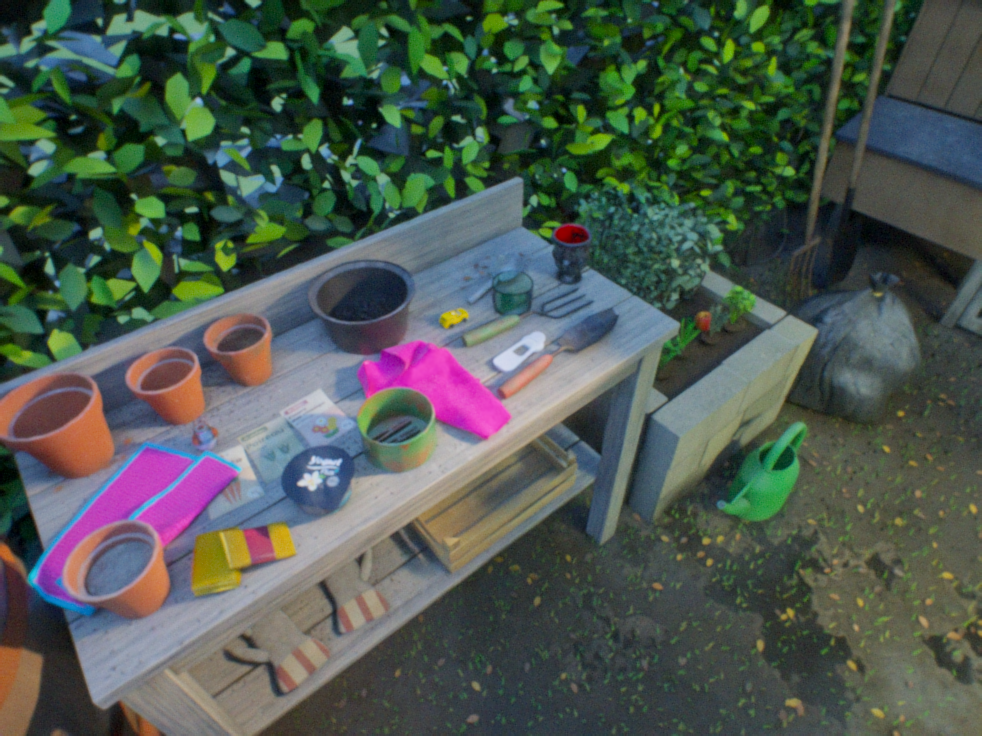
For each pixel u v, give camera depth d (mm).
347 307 1227
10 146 825
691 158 2016
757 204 2558
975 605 1638
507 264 1333
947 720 1441
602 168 1931
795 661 1538
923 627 1597
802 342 1776
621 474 1543
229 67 1174
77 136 1123
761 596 1660
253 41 1008
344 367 1129
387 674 1522
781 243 2897
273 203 1181
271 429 1021
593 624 1608
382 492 932
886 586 1678
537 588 1665
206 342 1031
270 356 1102
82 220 1081
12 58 1033
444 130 1581
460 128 1458
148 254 1033
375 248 1230
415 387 1062
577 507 1864
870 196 2461
